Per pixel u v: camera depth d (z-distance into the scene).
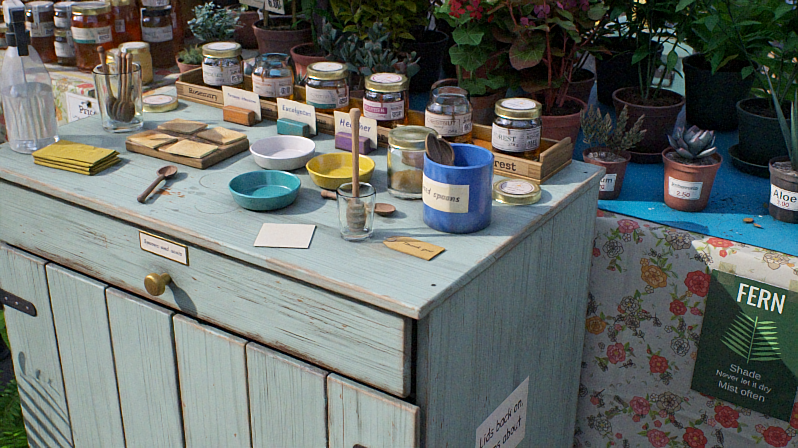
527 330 1.290
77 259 1.338
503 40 1.526
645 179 1.621
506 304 1.208
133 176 1.325
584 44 1.608
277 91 1.558
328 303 1.090
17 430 1.662
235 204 1.241
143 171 1.343
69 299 1.385
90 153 1.358
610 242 1.477
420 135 1.244
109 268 1.303
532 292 1.272
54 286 1.395
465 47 1.584
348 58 1.735
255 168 1.357
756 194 1.566
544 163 1.306
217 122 1.539
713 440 1.497
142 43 2.099
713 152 1.456
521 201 1.244
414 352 1.086
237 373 1.227
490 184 1.162
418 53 2.011
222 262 1.168
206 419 1.299
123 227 1.254
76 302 1.377
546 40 1.507
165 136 1.411
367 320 1.064
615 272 1.488
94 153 1.357
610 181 1.519
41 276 1.405
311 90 1.502
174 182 1.307
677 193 1.488
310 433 1.187
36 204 1.348
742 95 1.821
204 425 1.306
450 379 1.122
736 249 1.383
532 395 1.366
